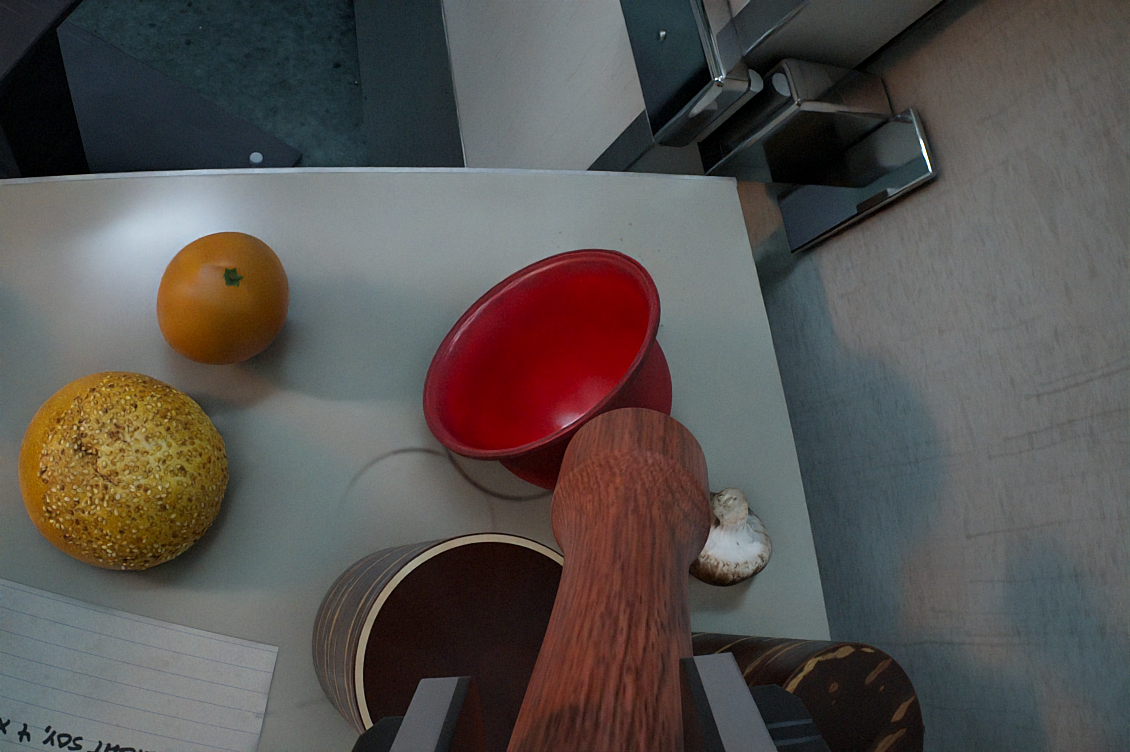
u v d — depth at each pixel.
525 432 0.350
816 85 0.386
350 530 0.316
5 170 0.793
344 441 0.323
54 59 0.713
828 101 0.386
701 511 0.184
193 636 0.283
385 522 0.322
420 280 0.351
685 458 0.189
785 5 0.355
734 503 0.348
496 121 0.704
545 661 0.131
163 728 0.271
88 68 1.050
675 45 0.402
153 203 0.314
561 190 0.390
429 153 0.891
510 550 0.231
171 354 0.304
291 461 0.313
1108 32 0.289
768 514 0.393
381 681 0.209
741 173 0.454
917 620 0.426
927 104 0.389
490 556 0.228
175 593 0.285
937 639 0.412
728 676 0.094
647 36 0.426
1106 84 0.295
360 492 0.321
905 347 0.424
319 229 0.339
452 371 0.330
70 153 0.876
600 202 0.397
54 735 0.255
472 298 0.359
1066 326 0.331
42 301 0.288
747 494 0.390
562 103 0.582
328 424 0.322
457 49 0.786
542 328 0.347
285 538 0.305
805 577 0.393
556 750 0.105
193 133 1.092
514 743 0.115
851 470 0.470
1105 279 0.310
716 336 0.405
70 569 0.272
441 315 0.351
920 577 0.423
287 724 0.289
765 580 0.383
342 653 0.226
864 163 0.425
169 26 1.125
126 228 0.307
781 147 0.425
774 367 0.415
